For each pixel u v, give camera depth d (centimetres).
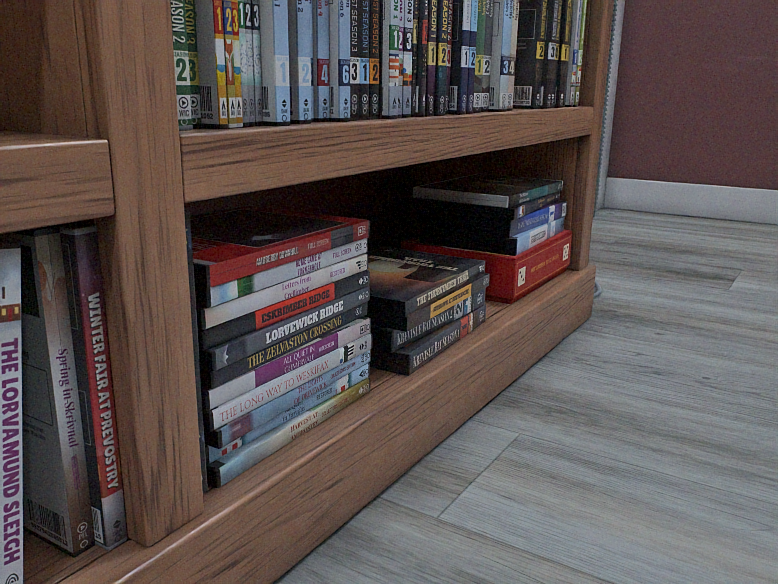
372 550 56.2
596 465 69.2
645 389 86.7
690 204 201.0
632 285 131.6
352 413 59.8
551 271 99.8
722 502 63.4
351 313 60.3
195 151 40.4
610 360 95.6
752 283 134.1
